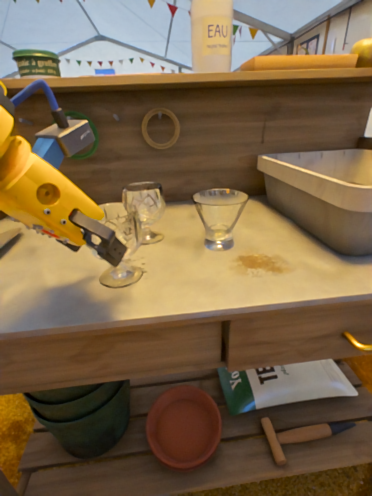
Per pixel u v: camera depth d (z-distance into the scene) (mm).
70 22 6496
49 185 235
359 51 608
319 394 753
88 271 427
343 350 407
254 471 626
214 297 352
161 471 634
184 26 5408
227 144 723
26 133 656
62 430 567
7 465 847
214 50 543
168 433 692
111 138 683
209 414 731
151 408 726
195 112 678
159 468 640
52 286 392
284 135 729
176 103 664
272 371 783
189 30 5530
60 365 377
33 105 631
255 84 631
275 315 357
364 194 356
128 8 5307
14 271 438
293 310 347
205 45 541
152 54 8260
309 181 456
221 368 852
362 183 703
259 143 731
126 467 644
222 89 662
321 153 709
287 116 708
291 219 594
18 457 866
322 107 708
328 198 409
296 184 500
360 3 2939
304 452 657
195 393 771
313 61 574
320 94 693
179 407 753
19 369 372
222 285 376
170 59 8373
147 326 331
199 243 506
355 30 3066
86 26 7092
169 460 621
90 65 8103
